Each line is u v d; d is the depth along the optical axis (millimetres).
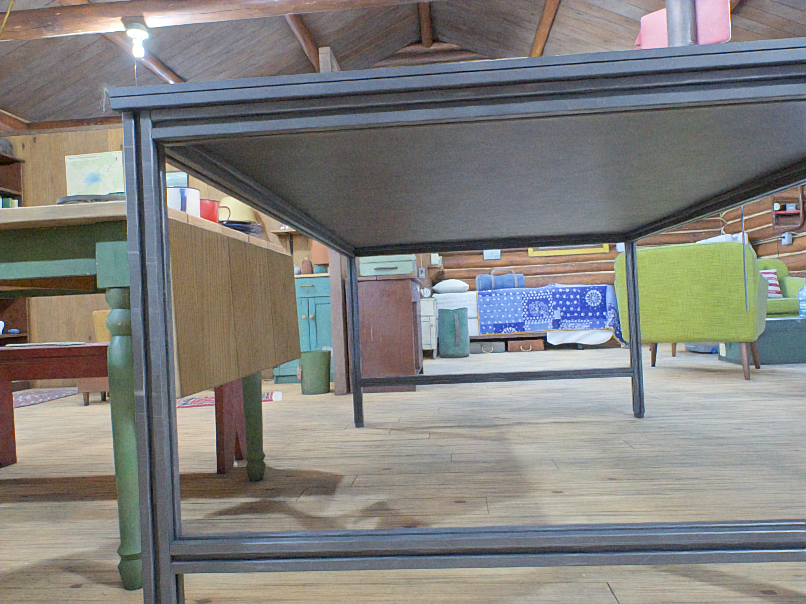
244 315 1434
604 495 1556
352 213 1705
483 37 7294
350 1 3372
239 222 1714
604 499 1525
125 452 1130
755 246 6814
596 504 1490
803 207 5830
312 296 4393
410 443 2264
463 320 5951
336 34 6735
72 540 1413
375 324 3700
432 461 1983
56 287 1541
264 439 2464
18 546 1391
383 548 767
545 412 2771
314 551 773
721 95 743
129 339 1141
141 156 800
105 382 3707
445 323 5940
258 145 981
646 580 1077
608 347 6358
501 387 3677
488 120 787
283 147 1000
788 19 4873
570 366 4678
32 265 1166
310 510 1548
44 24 3501
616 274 3919
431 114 767
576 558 752
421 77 758
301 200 1474
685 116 933
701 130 1017
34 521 1564
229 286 1351
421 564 764
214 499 1680
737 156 1222
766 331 4197
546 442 2176
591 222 2150
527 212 1842
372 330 3701
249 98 772
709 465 1784
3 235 1171
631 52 740
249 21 5735
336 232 2094
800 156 1250
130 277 791
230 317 1342
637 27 5813
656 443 2083
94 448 2445
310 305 4394
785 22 4917
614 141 1061
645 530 757
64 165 4948
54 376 1988
